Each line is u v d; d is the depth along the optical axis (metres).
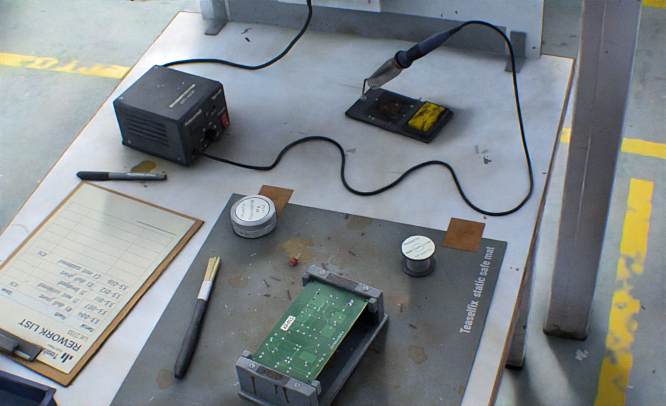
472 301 1.144
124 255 1.253
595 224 1.815
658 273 2.190
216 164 1.383
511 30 1.494
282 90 1.506
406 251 1.172
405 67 1.344
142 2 3.365
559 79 1.469
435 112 1.398
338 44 1.592
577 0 3.131
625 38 1.505
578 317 2.019
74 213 1.325
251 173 1.361
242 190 1.335
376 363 1.088
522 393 1.978
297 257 1.226
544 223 2.351
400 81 1.497
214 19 1.690
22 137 2.819
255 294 1.184
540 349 2.060
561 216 1.833
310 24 1.626
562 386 1.980
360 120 1.431
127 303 1.189
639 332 2.065
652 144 2.541
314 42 1.603
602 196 1.760
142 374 1.103
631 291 2.157
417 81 1.494
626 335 2.063
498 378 1.057
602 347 2.046
